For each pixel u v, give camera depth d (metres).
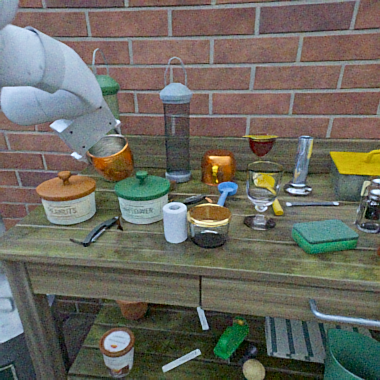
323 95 0.946
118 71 0.998
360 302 0.591
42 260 0.633
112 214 0.766
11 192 1.262
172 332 1.114
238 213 0.760
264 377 0.962
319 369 0.985
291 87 0.949
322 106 0.959
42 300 0.749
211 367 0.990
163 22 0.921
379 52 0.883
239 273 0.579
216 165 0.859
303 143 0.791
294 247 0.635
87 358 1.026
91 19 0.945
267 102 0.976
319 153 0.942
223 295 0.632
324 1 0.852
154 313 1.179
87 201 0.724
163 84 0.995
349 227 0.700
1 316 1.013
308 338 1.073
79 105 0.502
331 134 0.992
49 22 0.966
